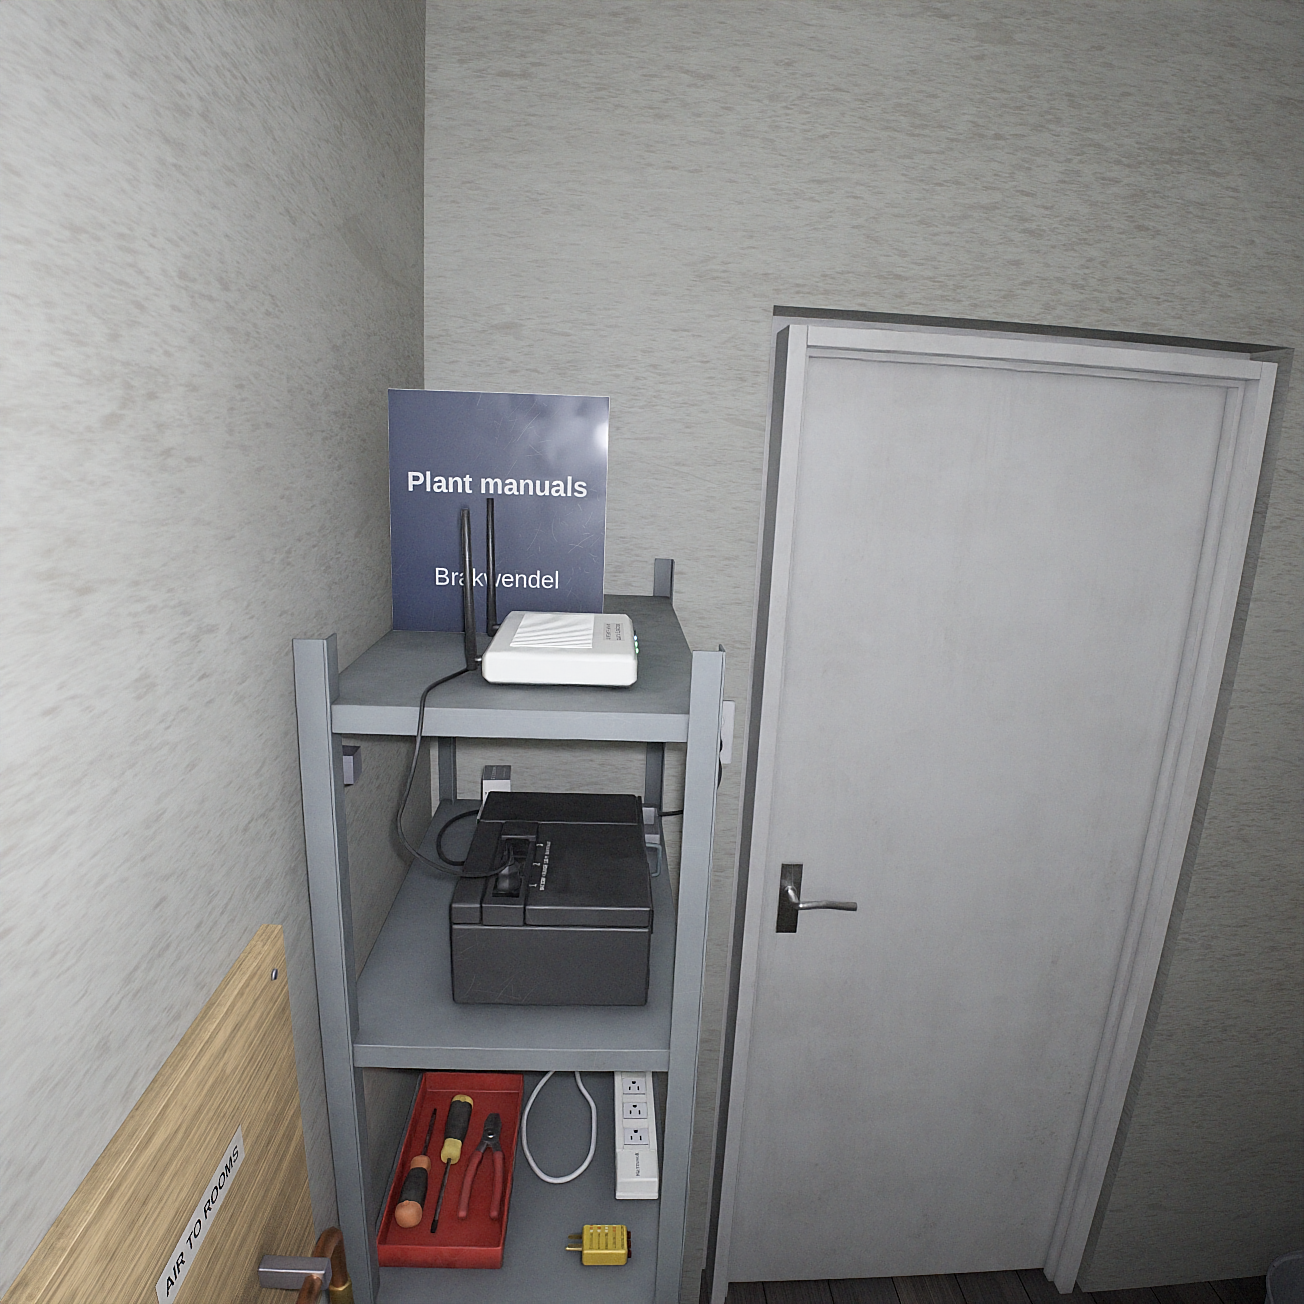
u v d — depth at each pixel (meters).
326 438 0.860
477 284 1.279
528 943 0.883
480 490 1.011
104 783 0.482
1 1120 0.388
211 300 0.593
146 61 0.483
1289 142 1.275
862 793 1.576
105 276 0.461
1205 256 1.313
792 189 1.266
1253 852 1.577
